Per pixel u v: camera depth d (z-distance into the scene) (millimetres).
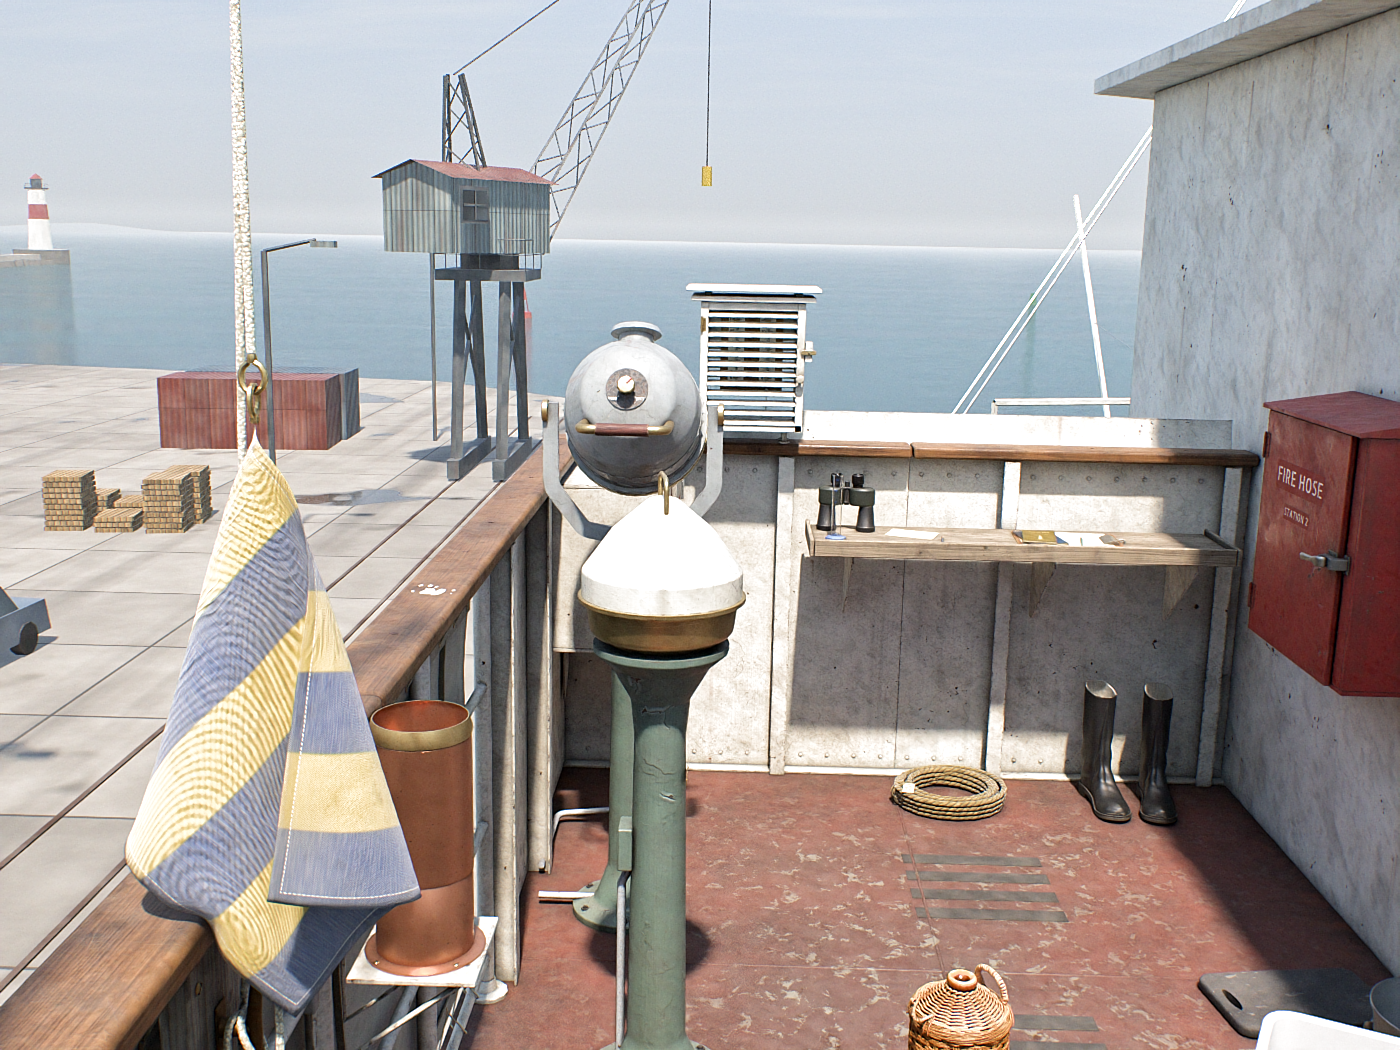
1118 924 3677
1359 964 3496
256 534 1251
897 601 4593
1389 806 3490
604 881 3668
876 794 4507
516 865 3266
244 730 1272
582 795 4451
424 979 1821
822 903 3760
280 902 1259
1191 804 4478
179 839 1272
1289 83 4245
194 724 1264
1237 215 4663
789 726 4689
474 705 2985
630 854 2801
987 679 4639
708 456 3464
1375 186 3651
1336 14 3685
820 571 4579
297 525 1250
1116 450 4429
